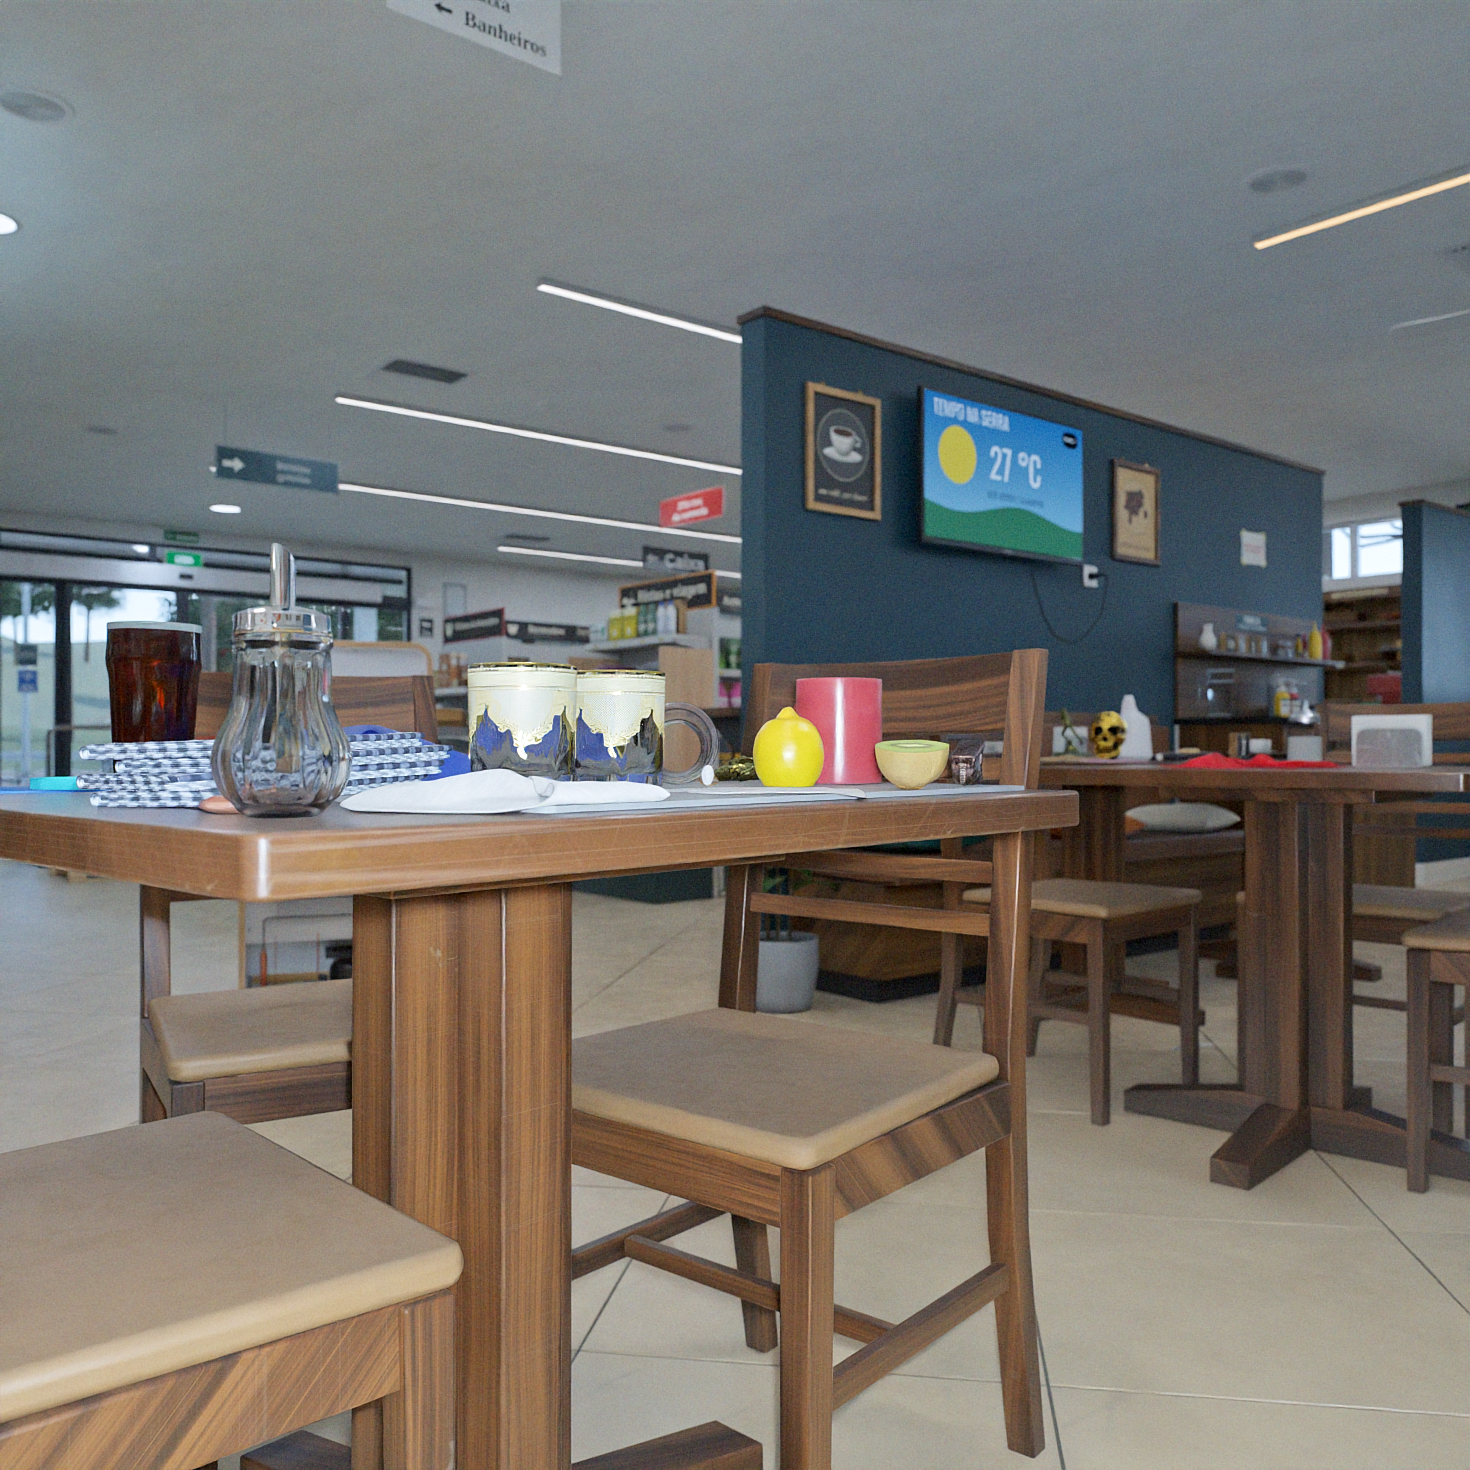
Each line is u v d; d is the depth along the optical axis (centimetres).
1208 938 507.5
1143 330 588.4
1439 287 533.3
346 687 188.0
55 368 648.2
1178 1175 232.0
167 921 168.5
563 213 459.8
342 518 1072.4
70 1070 307.0
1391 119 390.7
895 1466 138.1
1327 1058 245.2
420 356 628.0
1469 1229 206.0
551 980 106.0
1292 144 406.9
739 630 723.3
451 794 76.7
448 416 731.6
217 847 58.1
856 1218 210.8
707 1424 137.5
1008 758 140.1
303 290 537.4
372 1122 103.8
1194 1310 176.4
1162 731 537.2
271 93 375.5
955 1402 151.6
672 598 686.9
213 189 440.1
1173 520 563.3
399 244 488.2
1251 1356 163.0
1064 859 387.4
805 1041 140.7
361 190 440.9
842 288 534.7
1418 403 712.8
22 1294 75.5
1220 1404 151.1
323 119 391.0
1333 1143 244.0
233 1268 79.3
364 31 343.0
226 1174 96.8
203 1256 81.2
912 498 455.3
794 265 509.3
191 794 79.5
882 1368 117.2
